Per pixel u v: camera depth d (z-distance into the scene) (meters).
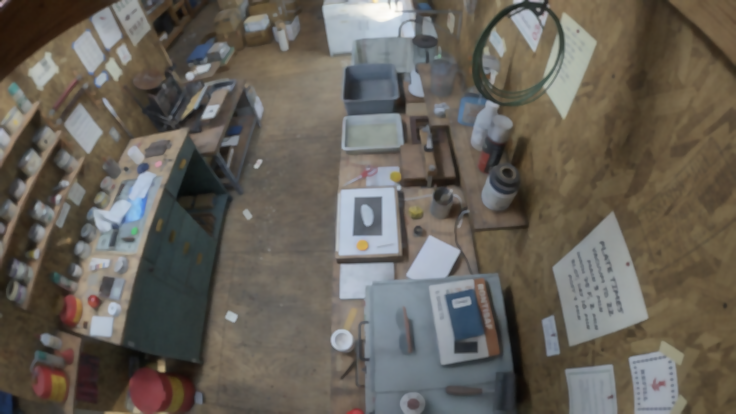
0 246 0.743
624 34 0.356
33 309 0.950
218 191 2.545
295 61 3.862
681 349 0.264
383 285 0.924
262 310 2.126
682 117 0.275
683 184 0.288
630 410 0.339
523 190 0.852
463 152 0.974
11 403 1.178
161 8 4.173
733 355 0.165
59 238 1.263
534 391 0.719
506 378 0.715
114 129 1.768
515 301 0.915
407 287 0.917
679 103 0.276
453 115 1.070
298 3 4.678
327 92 3.417
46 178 1.171
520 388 0.815
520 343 0.854
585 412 0.466
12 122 0.807
